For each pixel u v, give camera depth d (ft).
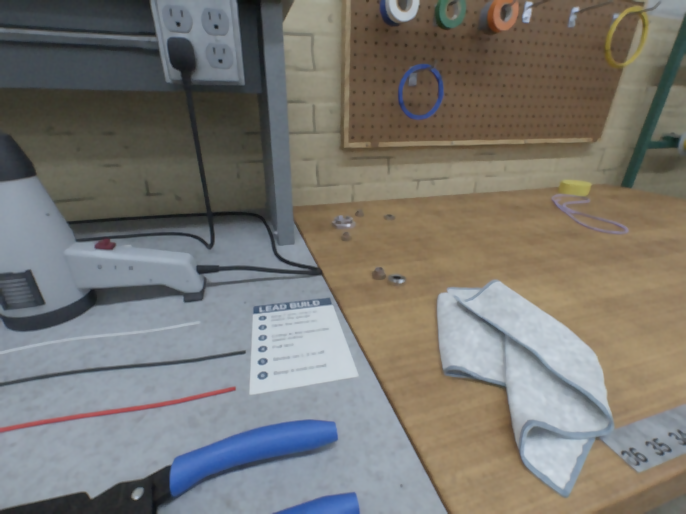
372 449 0.752
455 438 0.778
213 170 2.446
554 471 0.701
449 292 1.331
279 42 1.491
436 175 3.031
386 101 2.528
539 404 0.824
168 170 2.357
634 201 2.941
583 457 0.730
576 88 2.992
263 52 1.520
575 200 2.963
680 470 0.714
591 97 3.086
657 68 3.287
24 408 0.850
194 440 0.770
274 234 1.915
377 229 2.187
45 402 0.868
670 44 3.215
